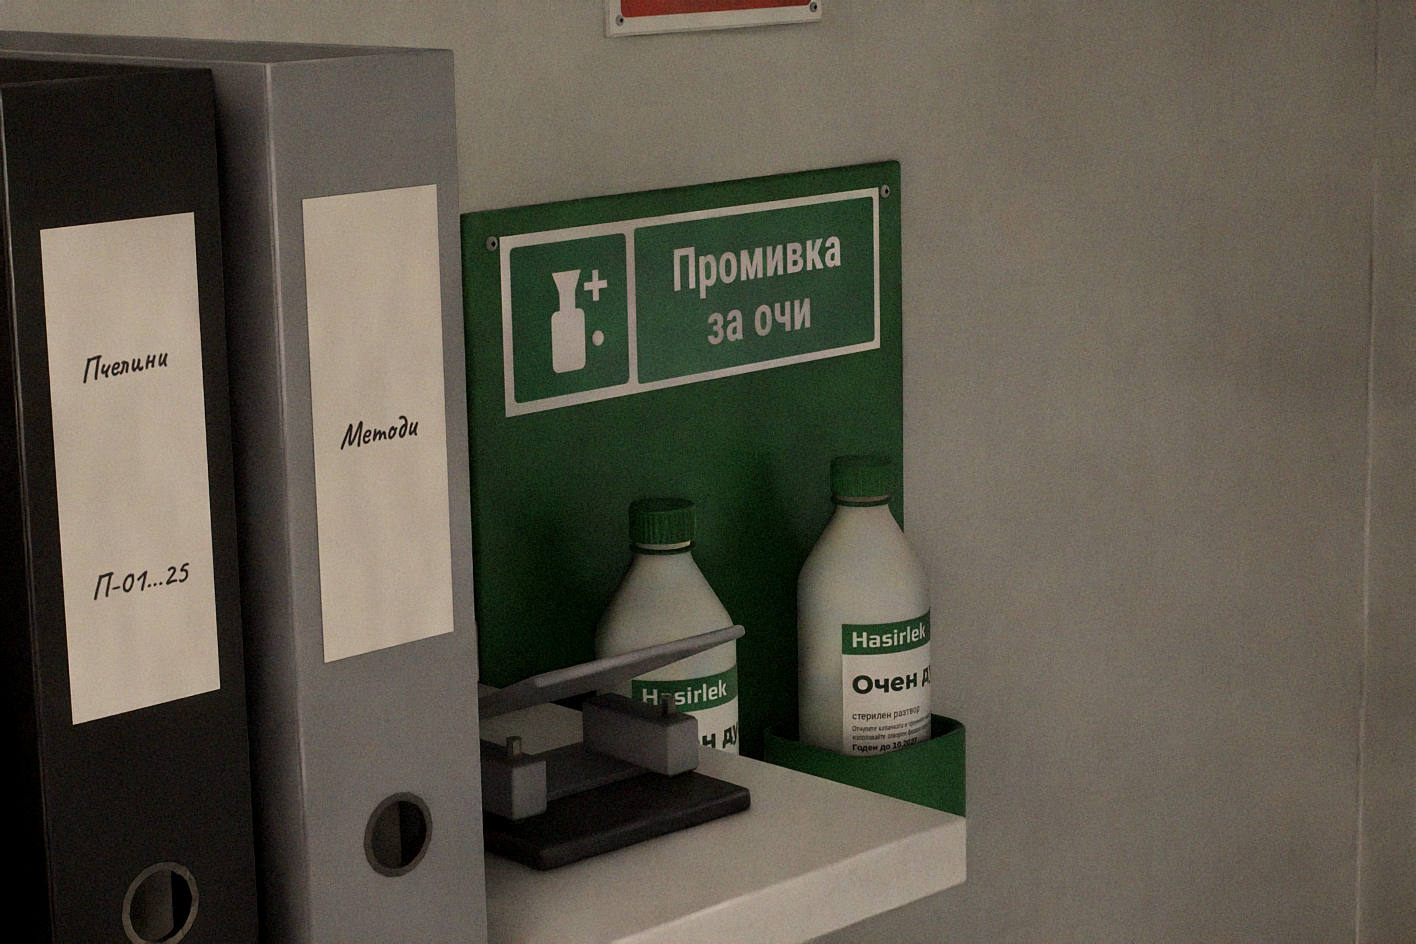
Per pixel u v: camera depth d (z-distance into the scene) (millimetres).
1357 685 1963
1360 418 1924
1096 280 1711
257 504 956
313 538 952
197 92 898
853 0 1539
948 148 1606
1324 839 1959
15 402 871
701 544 1501
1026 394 1680
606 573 1457
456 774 1008
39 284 868
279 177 924
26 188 861
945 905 1688
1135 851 1811
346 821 976
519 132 1391
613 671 1158
